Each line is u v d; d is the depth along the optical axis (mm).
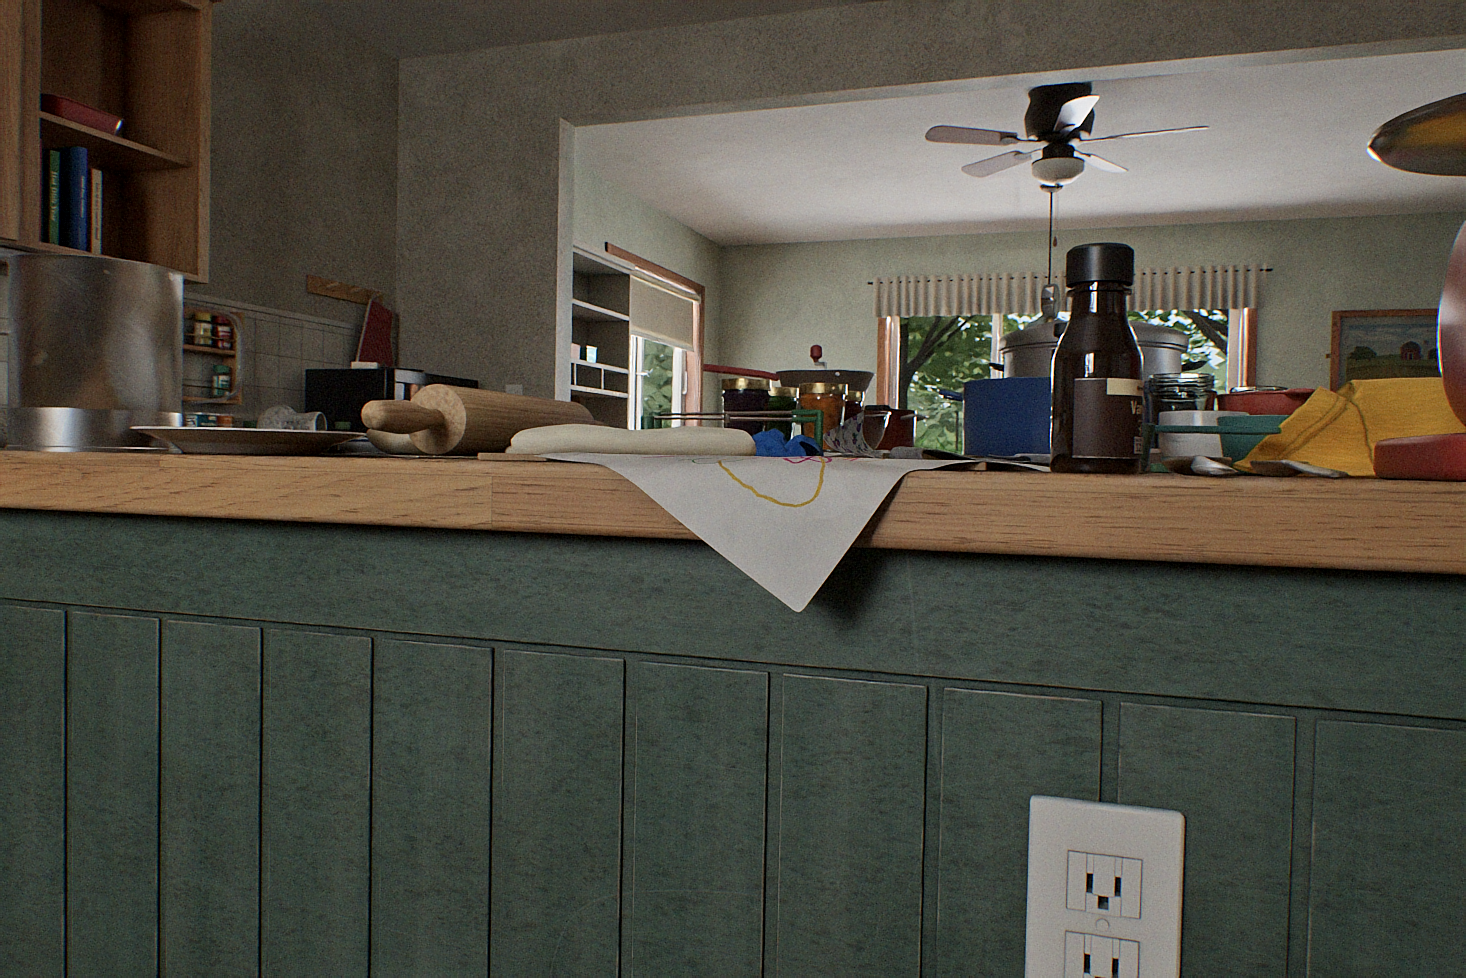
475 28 3856
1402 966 478
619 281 5668
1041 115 4296
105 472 680
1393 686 476
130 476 673
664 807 593
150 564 707
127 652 718
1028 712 530
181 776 705
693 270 7183
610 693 603
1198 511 474
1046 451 1468
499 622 622
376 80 4051
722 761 582
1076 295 525
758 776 575
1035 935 525
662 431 764
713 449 768
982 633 533
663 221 6681
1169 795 509
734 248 7641
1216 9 3236
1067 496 492
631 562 594
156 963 715
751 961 578
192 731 701
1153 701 514
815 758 565
